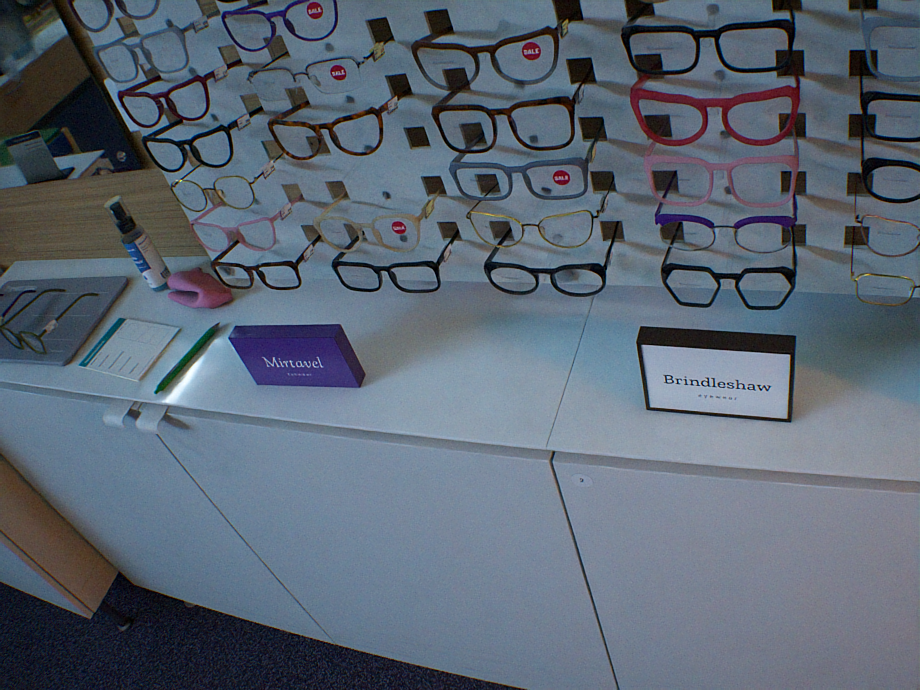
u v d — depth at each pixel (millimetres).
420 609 1263
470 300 1005
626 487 818
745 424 764
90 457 1278
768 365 707
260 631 1832
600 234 820
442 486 938
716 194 736
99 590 1800
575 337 911
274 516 1175
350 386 947
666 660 1121
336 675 1701
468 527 994
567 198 723
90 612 1773
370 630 1430
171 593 1742
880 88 599
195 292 1187
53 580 1670
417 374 936
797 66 729
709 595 935
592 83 696
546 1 649
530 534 957
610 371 861
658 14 624
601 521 883
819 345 806
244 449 1041
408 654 1466
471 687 1606
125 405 1080
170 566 1577
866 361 773
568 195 723
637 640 1096
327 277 1012
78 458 1305
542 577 1034
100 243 1335
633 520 861
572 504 876
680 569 909
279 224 967
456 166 740
